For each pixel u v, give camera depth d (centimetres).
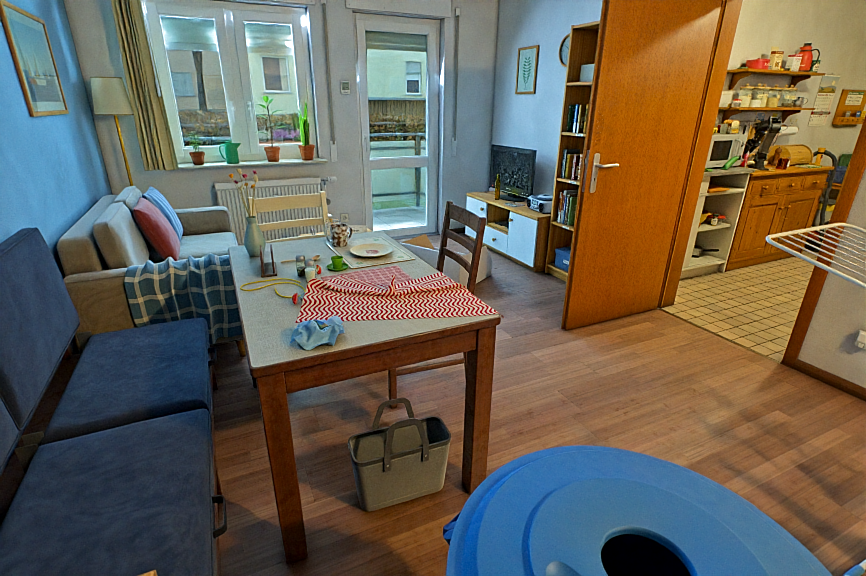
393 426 152.9
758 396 231.3
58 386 180.2
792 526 159.8
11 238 166.2
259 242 196.9
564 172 363.7
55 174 242.3
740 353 271.3
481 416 159.1
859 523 161.0
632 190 278.2
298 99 409.7
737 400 228.0
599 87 241.9
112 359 177.8
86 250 221.1
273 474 130.9
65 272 220.6
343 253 203.9
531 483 81.6
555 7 379.8
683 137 281.1
